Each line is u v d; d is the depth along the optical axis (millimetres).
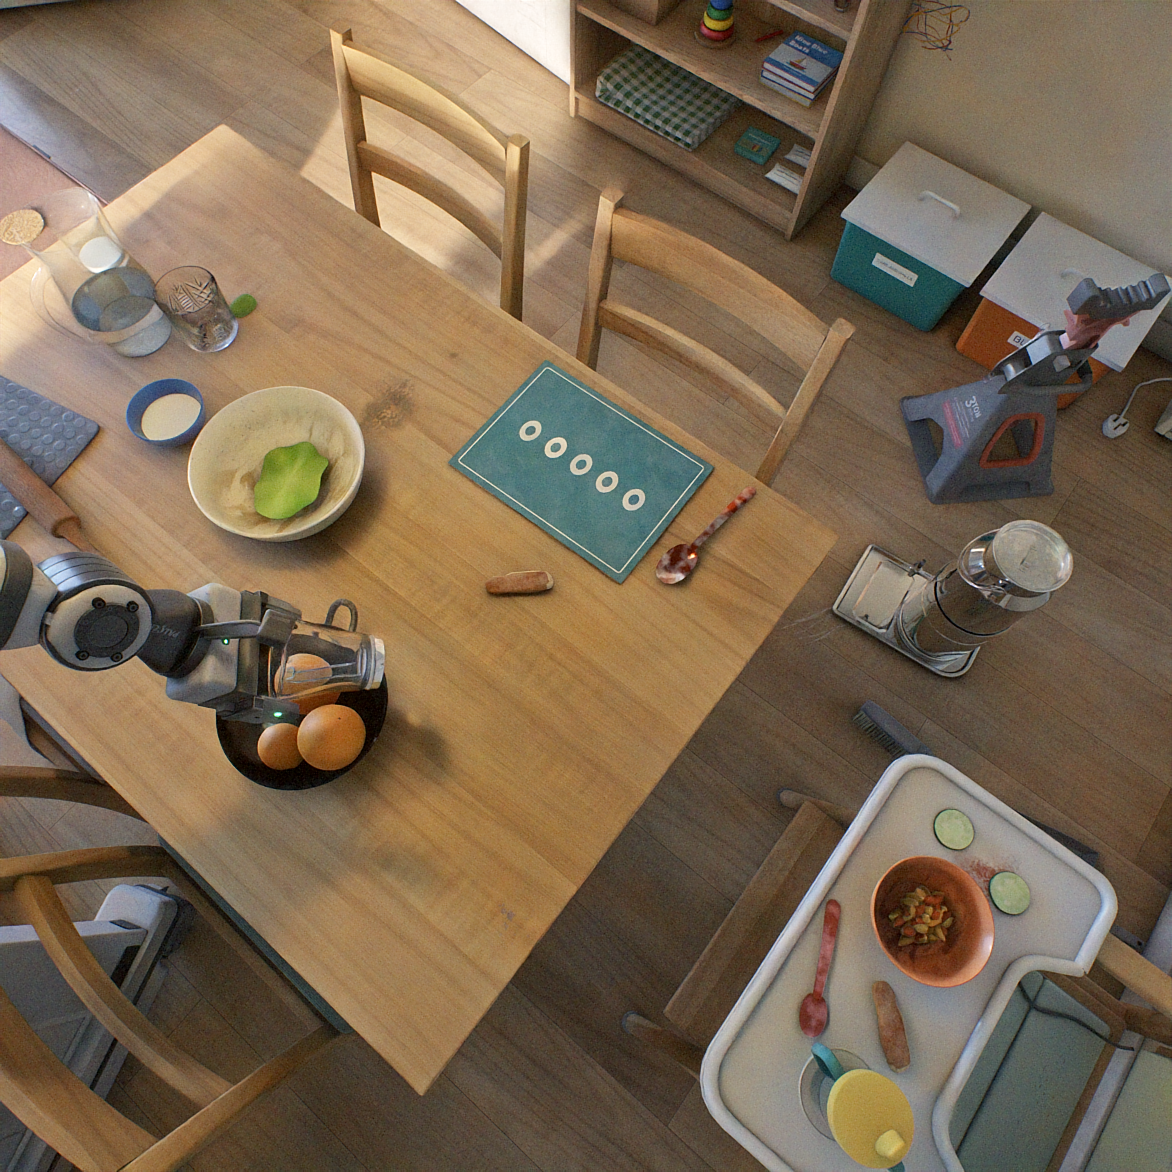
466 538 994
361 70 1192
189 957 1483
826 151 1952
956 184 1955
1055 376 1633
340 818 863
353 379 1083
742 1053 806
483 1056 1427
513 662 933
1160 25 1556
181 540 988
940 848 884
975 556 1436
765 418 1146
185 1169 1358
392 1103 1398
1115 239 1907
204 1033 1436
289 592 963
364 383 1081
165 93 2369
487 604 960
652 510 1006
